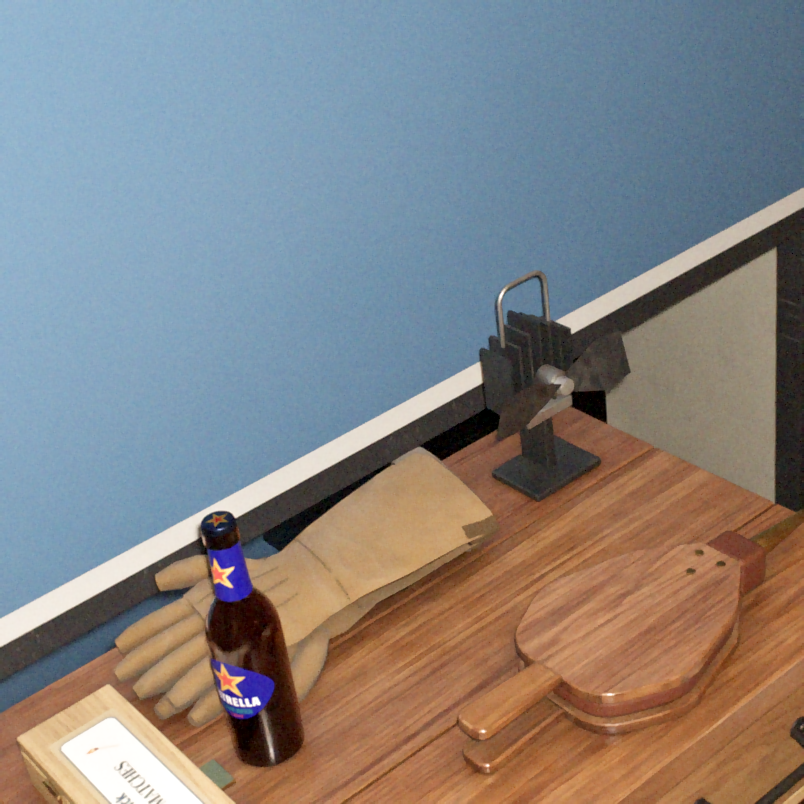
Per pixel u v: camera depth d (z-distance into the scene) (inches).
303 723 49.07
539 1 60.02
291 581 51.90
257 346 56.55
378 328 60.28
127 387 53.36
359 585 51.48
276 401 58.07
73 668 87.96
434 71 57.69
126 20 48.63
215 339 55.17
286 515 61.31
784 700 50.66
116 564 56.00
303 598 51.29
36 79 47.31
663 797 47.66
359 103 55.85
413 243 59.97
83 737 46.88
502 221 62.83
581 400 88.08
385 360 61.13
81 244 50.25
